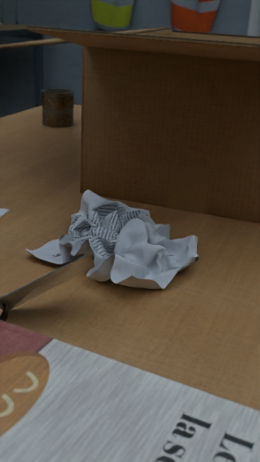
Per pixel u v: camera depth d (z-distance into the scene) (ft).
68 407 0.898
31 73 11.838
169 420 0.883
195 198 2.268
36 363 1.000
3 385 0.940
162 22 10.383
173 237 2.045
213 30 10.082
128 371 0.992
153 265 1.777
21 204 2.276
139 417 0.886
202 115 2.132
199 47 1.693
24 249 1.887
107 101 2.240
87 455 0.807
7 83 12.156
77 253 1.724
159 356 1.368
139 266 1.668
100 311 1.547
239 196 2.203
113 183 2.370
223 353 1.394
